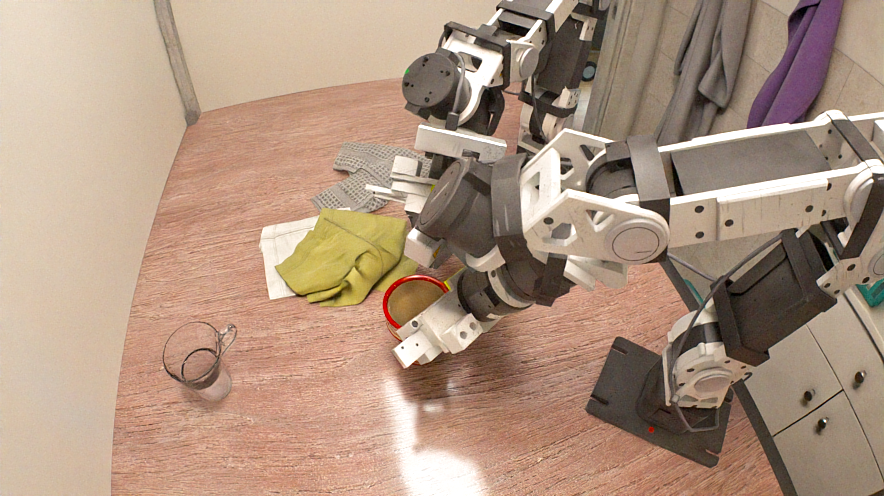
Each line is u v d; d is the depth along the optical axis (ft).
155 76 2.479
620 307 2.046
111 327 1.687
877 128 0.649
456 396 1.734
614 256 0.896
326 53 3.248
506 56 1.418
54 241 1.310
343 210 2.343
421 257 1.168
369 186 1.713
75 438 1.166
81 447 1.185
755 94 3.559
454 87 1.336
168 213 2.422
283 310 1.987
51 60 1.243
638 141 0.883
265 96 3.368
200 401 1.633
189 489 1.359
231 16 2.753
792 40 2.630
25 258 1.096
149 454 1.427
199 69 2.979
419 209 1.637
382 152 2.716
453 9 3.230
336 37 3.167
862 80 2.217
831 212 0.693
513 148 2.908
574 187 1.082
